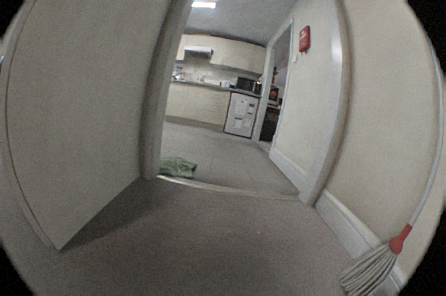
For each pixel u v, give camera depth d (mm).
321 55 736
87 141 291
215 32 2473
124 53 342
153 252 290
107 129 378
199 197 633
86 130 281
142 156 652
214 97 2580
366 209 285
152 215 441
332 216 470
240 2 1337
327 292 132
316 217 550
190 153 1216
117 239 280
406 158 134
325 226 469
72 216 211
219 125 2766
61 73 144
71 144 228
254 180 929
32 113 91
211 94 2569
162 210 485
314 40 797
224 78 3017
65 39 109
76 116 232
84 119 265
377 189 259
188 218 479
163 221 429
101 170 369
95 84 272
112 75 330
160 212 470
